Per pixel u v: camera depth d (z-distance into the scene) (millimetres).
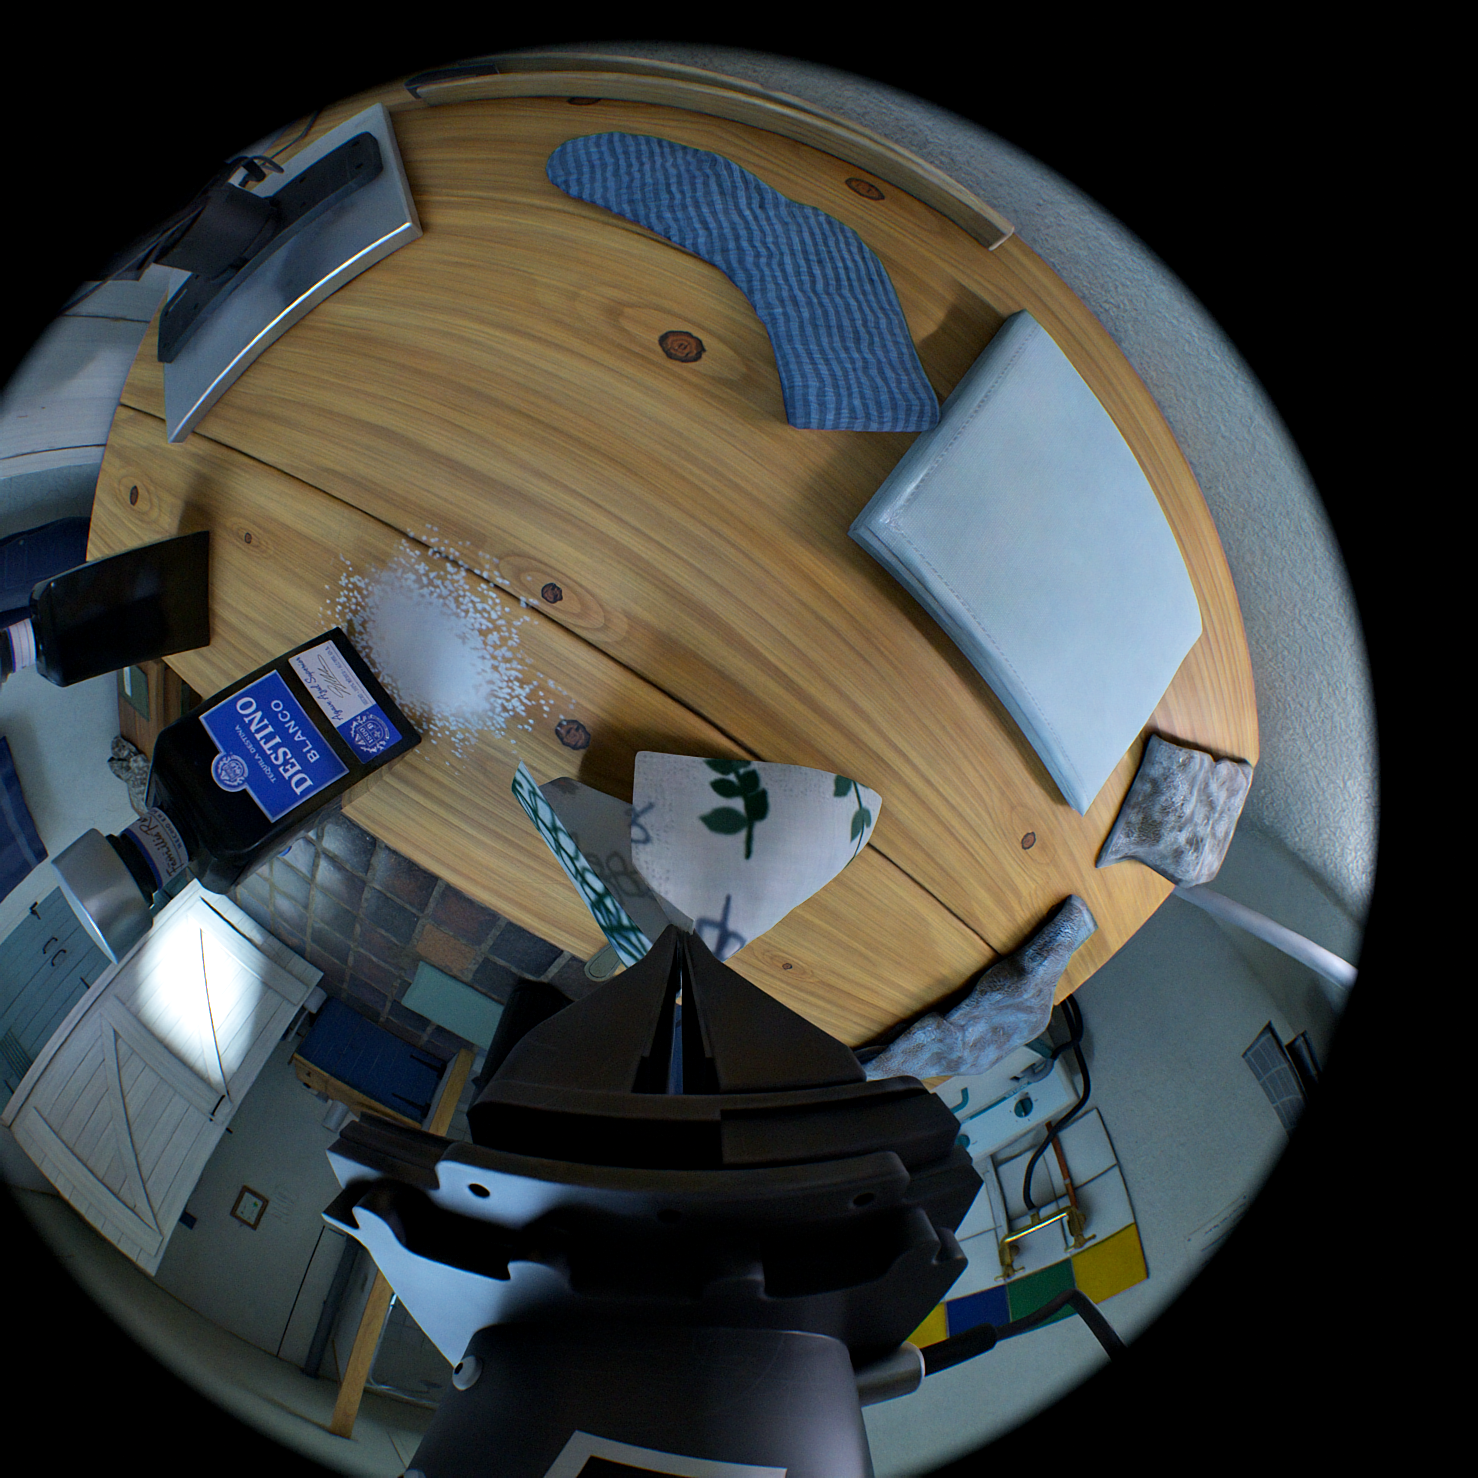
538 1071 52
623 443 150
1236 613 98
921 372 102
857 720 195
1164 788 155
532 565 178
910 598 165
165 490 151
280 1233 1060
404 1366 730
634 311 118
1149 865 188
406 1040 2133
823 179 57
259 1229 994
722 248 92
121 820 938
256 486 158
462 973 1696
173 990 1241
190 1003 1273
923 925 250
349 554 179
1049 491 117
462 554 177
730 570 172
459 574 182
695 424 143
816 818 166
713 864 148
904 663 179
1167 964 429
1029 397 94
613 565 176
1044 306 64
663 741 211
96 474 317
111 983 990
